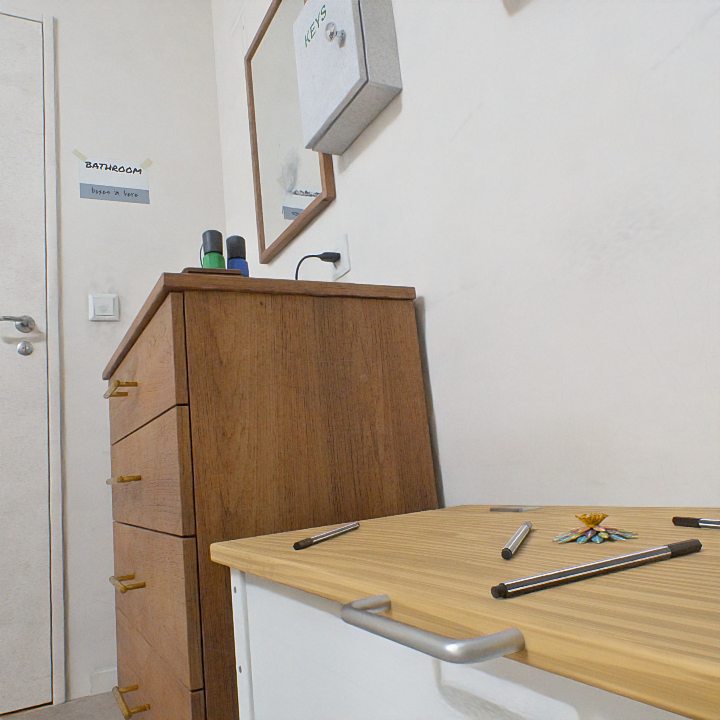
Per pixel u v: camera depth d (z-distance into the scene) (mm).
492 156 926
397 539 614
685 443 658
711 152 631
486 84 936
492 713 344
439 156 1043
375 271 1236
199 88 2203
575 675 256
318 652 548
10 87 1889
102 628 1727
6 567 1642
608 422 745
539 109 841
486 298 940
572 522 607
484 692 349
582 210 777
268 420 914
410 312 1076
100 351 1870
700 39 641
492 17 923
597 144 756
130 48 2110
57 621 1670
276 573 560
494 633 281
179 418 855
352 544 611
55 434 1757
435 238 1055
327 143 1307
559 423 813
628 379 720
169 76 2158
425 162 1080
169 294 887
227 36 2116
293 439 927
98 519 1777
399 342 1052
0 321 1750
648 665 226
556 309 816
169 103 2137
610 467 743
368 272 1261
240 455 884
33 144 1888
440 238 1043
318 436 947
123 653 1337
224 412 885
